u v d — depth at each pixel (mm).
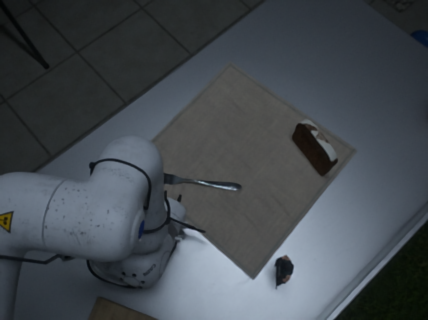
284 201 766
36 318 698
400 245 674
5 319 431
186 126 829
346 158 797
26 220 384
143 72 1945
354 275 715
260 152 804
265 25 922
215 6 2085
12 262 418
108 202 389
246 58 890
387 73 868
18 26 1737
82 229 379
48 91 1912
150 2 2109
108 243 381
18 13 2087
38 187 396
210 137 818
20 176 409
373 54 887
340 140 811
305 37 907
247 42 905
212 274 719
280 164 794
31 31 2043
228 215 757
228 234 744
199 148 810
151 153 456
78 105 1882
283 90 858
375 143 808
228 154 804
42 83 1929
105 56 1982
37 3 2115
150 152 456
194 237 744
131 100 1895
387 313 1523
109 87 1919
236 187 771
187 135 821
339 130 820
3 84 1929
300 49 896
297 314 693
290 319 690
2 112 1874
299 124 747
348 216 754
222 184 772
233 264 725
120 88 1914
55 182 404
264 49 897
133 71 1948
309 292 706
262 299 703
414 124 822
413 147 804
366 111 835
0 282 413
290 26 919
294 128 823
